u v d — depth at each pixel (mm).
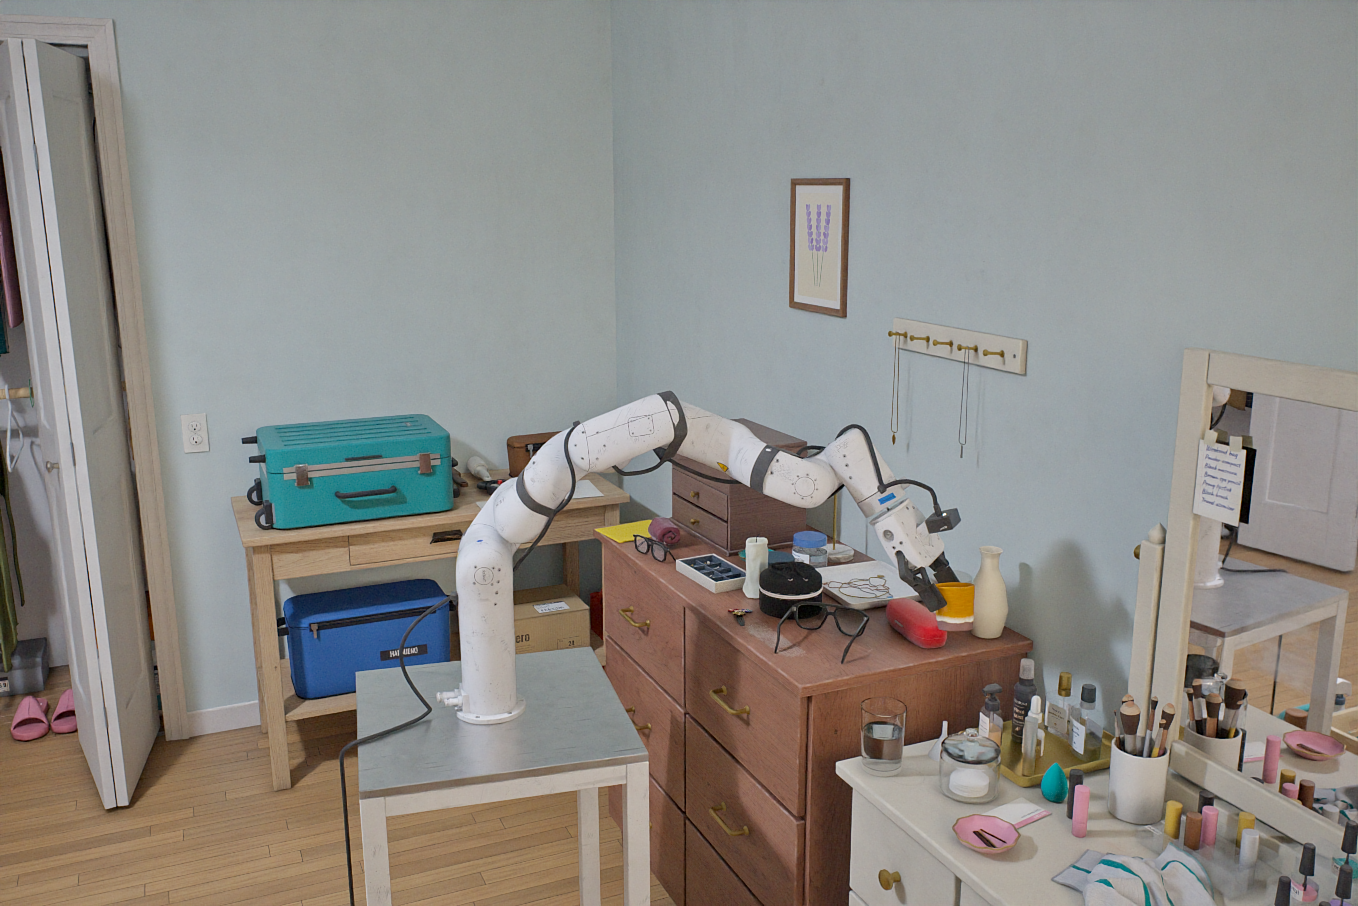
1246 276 1644
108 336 3306
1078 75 1899
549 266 3799
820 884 2049
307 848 3030
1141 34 1773
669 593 2409
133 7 3185
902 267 2396
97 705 3128
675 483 2810
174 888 2860
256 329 3481
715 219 3165
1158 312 1794
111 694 3136
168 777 3395
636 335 3771
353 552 3269
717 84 3078
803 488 1835
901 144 2359
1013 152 2058
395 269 3606
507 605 2022
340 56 3419
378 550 3296
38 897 2826
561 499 2003
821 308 2682
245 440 3374
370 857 1842
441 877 2899
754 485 1867
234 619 3630
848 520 2685
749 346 3054
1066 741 1938
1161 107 1752
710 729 2320
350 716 3777
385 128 3510
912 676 2036
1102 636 1971
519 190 3709
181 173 3316
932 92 2251
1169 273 1768
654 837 2674
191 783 3360
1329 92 1503
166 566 3502
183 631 3577
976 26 2116
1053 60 1947
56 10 3116
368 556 3288
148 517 3460
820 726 1978
